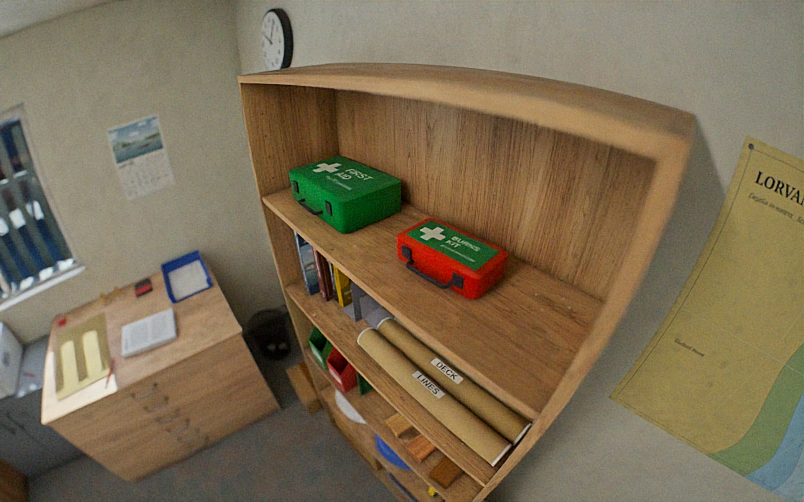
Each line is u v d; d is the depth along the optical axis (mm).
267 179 893
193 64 1385
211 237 1857
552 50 446
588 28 386
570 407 674
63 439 1030
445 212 757
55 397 836
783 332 264
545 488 855
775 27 177
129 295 1473
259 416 1674
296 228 754
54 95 935
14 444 769
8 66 691
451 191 717
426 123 697
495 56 529
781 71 195
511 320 493
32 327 1126
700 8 248
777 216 256
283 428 1654
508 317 499
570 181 496
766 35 192
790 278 250
